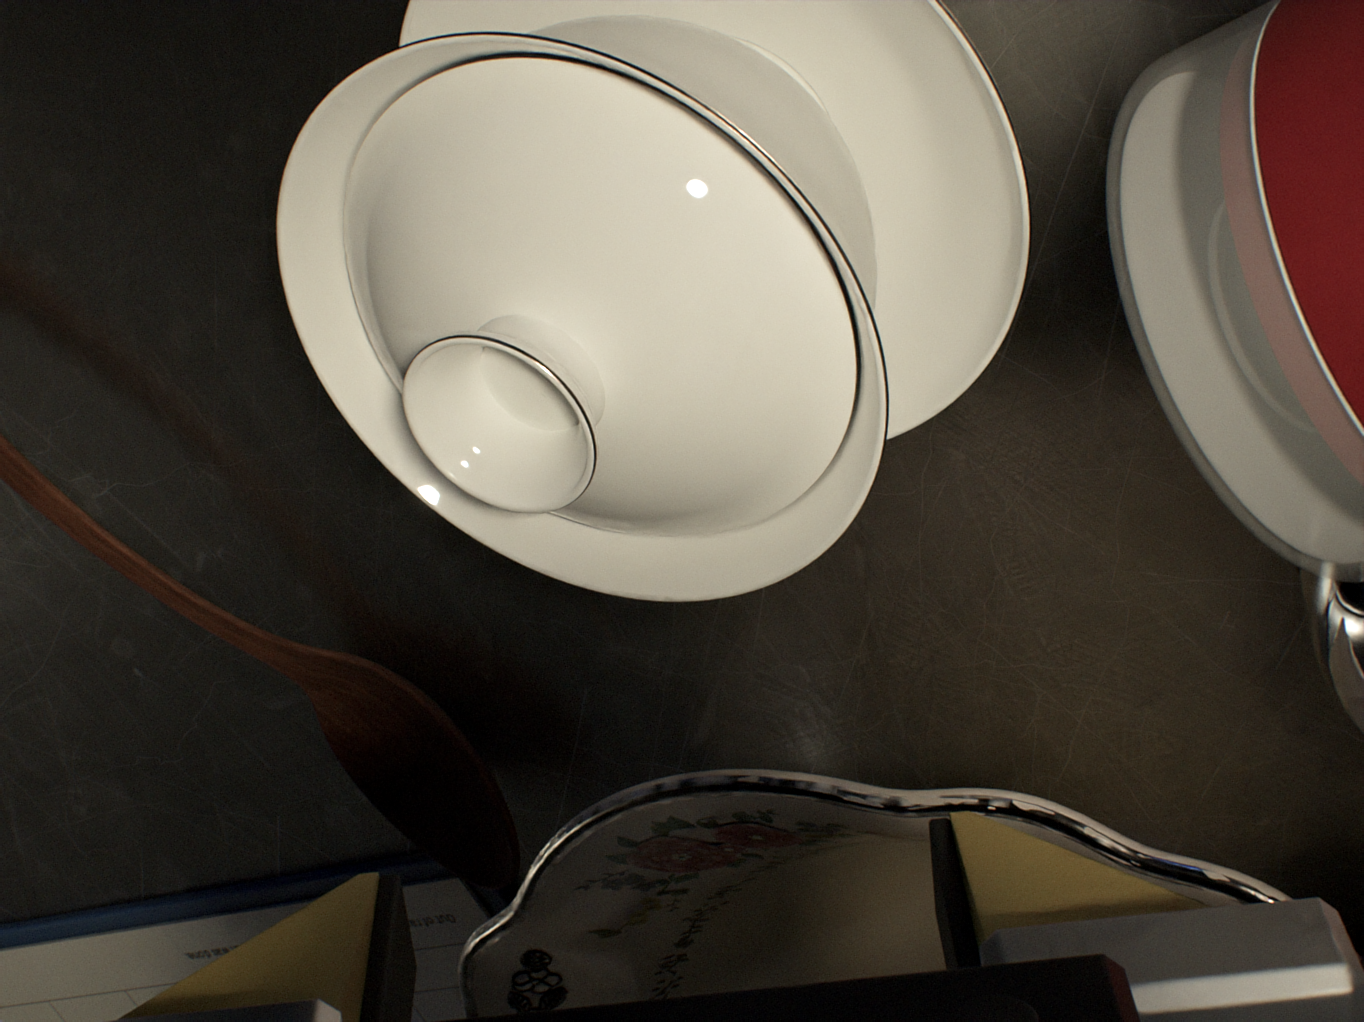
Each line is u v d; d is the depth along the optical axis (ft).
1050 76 1.340
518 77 1.221
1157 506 1.480
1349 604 1.291
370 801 1.889
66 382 1.814
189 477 1.820
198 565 1.875
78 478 1.872
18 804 2.167
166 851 2.117
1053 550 1.532
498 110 1.222
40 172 1.697
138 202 1.676
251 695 1.943
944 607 1.596
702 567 1.359
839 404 1.262
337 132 1.283
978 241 1.366
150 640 1.954
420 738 1.872
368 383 1.385
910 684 1.648
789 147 1.230
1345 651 1.302
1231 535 1.471
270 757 1.980
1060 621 1.563
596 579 1.386
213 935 2.131
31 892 2.243
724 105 1.210
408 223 1.260
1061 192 1.380
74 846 2.170
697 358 1.227
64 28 1.610
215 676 1.947
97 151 1.663
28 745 2.108
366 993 0.759
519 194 1.218
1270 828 1.594
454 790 1.874
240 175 1.623
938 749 1.673
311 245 1.337
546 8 1.409
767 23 1.364
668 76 1.204
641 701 1.764
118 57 1.606
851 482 1.276
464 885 1.947
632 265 1.210
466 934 1.983
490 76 1.229
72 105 1.648
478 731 1.857
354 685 1.863
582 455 1.233
